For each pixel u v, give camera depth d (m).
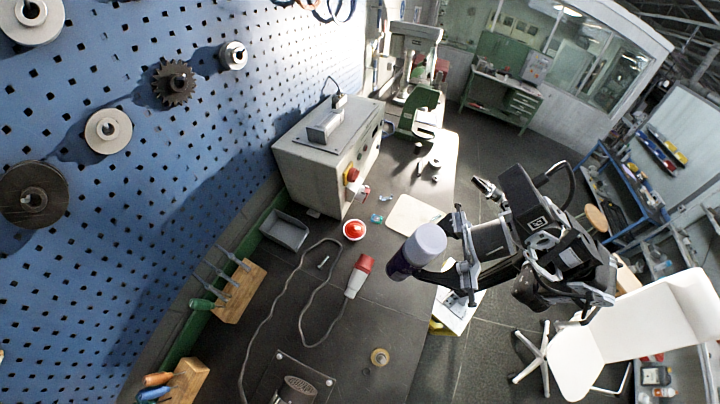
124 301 0.237
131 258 0.256
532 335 1.151
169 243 0.349
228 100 0.405
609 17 1.319
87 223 0.168
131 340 0.242
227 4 0.280
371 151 0.892
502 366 1.029
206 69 0.316
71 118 0.118
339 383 0.441
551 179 2.414
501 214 0.250
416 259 0.258
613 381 0.704
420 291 0.638
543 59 2.225
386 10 1.116
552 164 2.671
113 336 0.200
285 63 0.533
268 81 0.503
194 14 0.233
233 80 0.394
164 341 0.353
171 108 0.279
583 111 2.549
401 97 1.585
